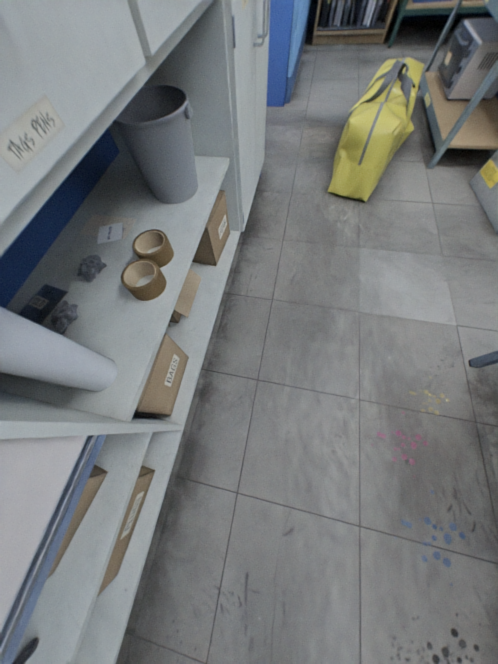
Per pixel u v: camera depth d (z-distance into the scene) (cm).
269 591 60.3
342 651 55.0
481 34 117.0
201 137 70.8
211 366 87.6
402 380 80.7
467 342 84.8
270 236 114.3
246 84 68.3
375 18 194.8
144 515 60.2
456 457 70.0
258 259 108.5
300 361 86.1
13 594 24.8
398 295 95.3
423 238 107.2
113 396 43.5
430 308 91.8
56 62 17.5
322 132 150.8
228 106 62.4
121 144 77.8
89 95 20.6
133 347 47.6
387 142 96.5
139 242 55.2
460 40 122.5
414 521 64.3
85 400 43.5
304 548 63.4
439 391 78.3
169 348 61.1
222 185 83.9
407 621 56.4
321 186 127.8
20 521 24.2
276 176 134.3
